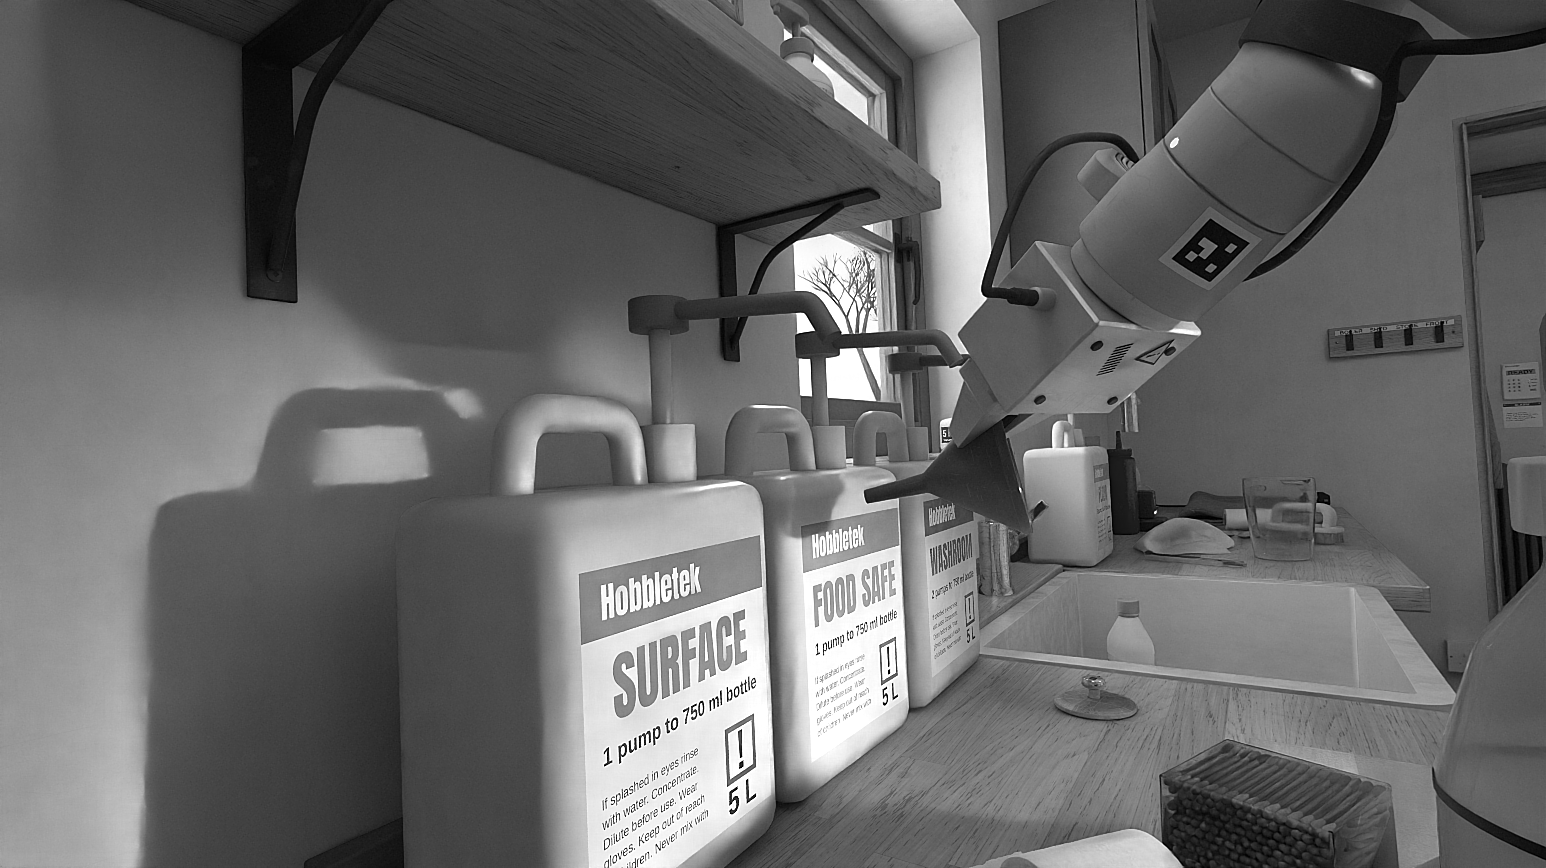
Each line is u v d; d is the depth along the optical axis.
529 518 0.333
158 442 0.362
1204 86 2.459
